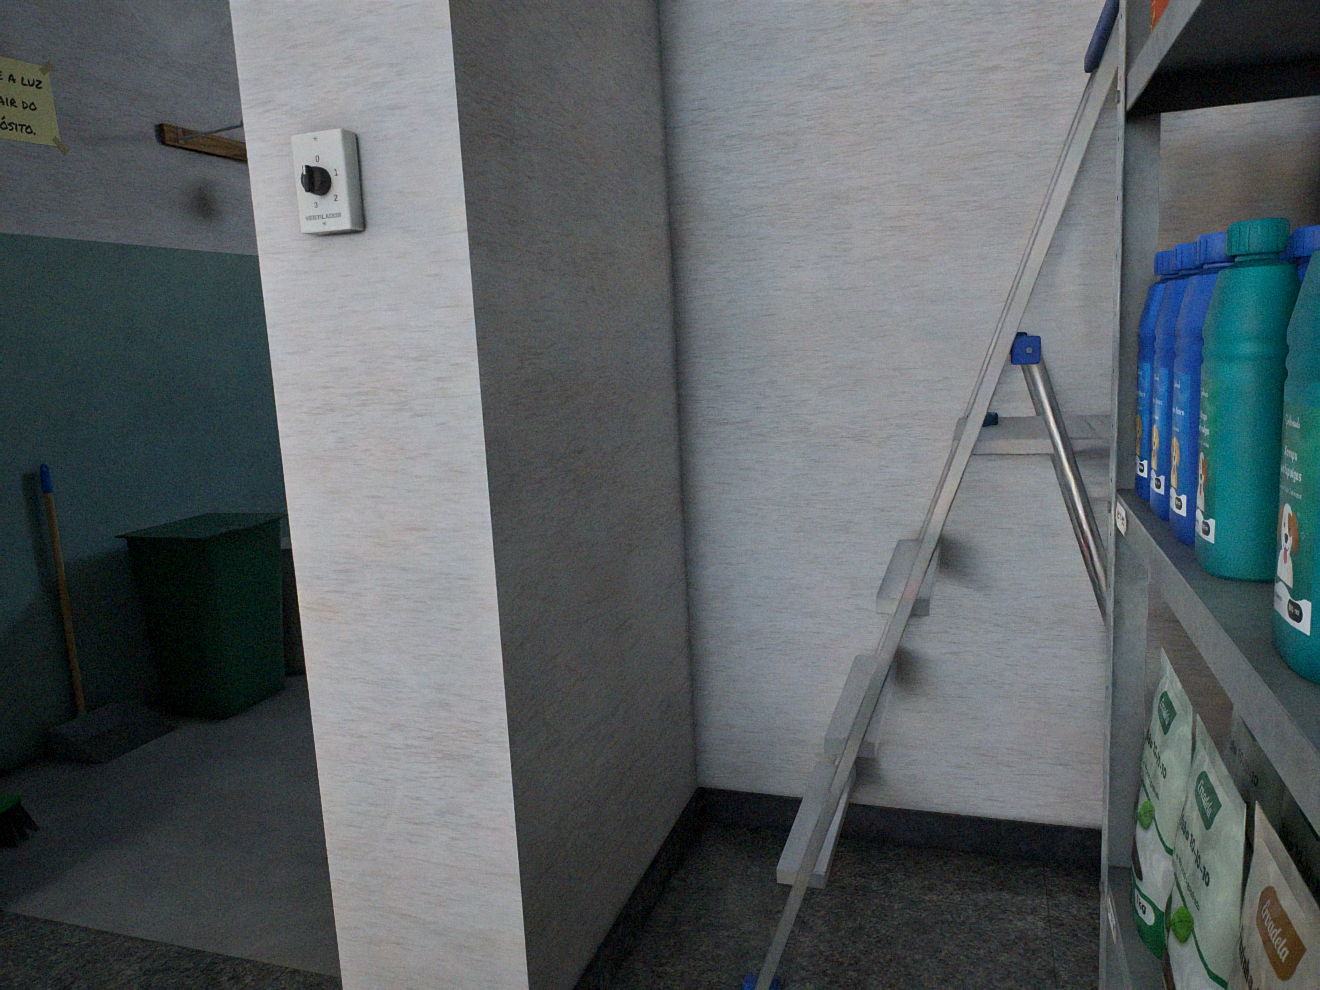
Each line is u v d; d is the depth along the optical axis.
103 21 2.769
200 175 3.112
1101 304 1.656
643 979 1.558
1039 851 1.834
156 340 2.945
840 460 1.844
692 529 1.964
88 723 2.681
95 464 2.743
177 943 1.718
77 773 2.461
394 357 1.200
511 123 1.246
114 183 2.804
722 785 2.038
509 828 1.261
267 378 3.402
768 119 1.783
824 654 1.918
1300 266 0.616
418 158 1.144
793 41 1.746
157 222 2.950
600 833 1.536
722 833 2.001
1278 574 0.436
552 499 1.365
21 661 2.533
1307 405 0.398
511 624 1.246
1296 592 0.412
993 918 1.669
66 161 2.657
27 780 2.435
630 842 1.667
